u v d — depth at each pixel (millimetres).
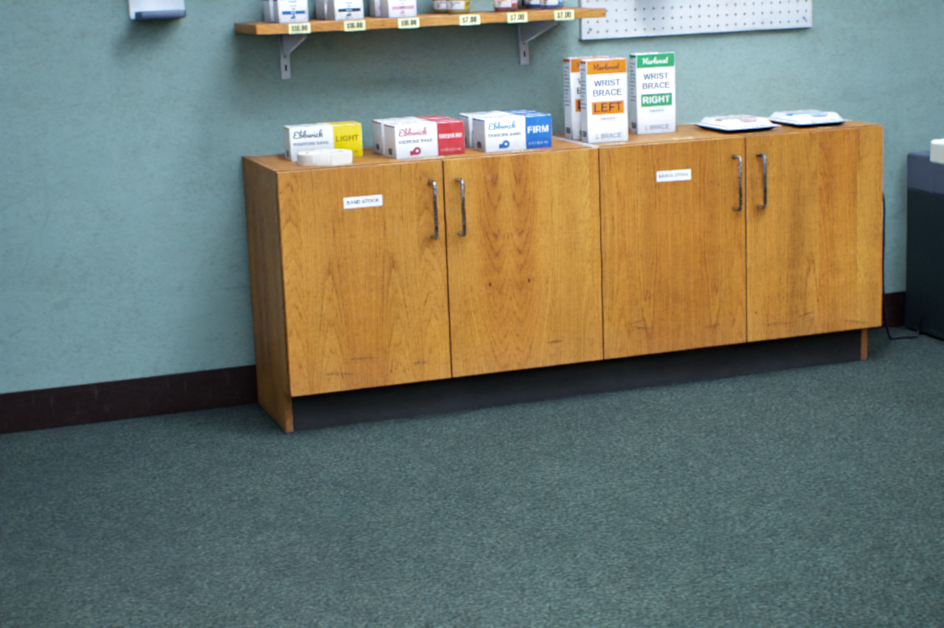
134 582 3049
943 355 4498
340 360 3938
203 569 3101
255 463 3758
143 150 4083
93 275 4096
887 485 3429
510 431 3934
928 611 2772
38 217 4029
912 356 4501
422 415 4104
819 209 4284
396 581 3002
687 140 4148
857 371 4364
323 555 3150
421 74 4277
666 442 3795
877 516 3245
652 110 4300
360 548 3180
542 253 4057
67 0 3965
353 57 4212
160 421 4145
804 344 4420
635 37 4450
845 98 4686
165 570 3104
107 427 4109
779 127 4339
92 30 3995
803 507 3314
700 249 4194
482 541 3192
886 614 2766
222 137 4140
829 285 4332
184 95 4092
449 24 4008
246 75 4132
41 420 4110
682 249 4177
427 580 3001
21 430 4098
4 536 3330
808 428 3861
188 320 4191
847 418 3931
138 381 4171
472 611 2849
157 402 4196
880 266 4372
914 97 4757
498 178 3987
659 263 4164
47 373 4101
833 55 4650
